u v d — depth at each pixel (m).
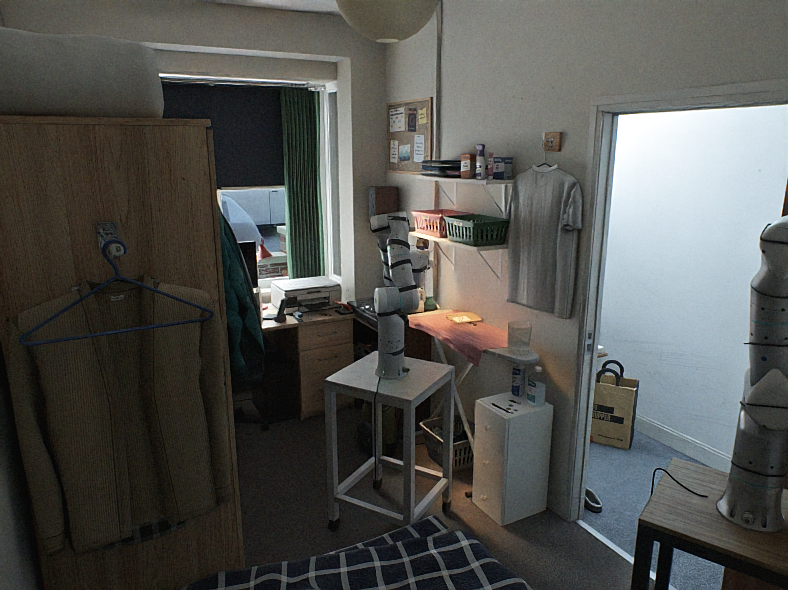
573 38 2.619
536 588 2.559
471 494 3.218
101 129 1.466
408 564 1.824
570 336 2.855
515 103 3.005
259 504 3.168
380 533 2.927
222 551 1.880
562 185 2.702
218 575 1.784
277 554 2.778
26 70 1.403
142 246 1.570
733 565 1.455
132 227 1.548
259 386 4.134
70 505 1.450
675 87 2.213
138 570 1.760
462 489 3.302
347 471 3.489
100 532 1.504
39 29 3.117
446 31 3.458
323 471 3.489
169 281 1.622
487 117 3.217
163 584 1.808
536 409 2.929
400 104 3.948
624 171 3.839
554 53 2.730
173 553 1.802
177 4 3.398
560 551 2.793
